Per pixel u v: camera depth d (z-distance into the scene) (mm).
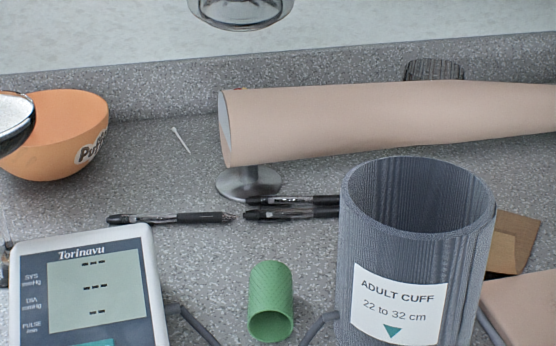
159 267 617
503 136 767
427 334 466
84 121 810
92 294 496
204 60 871
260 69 889
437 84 735
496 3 922
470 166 772
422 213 541
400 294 449
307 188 736
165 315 528
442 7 911
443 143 756
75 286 499
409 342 470
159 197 724
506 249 519
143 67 857
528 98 753
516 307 532
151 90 876
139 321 485
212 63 872
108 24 838
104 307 490
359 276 465
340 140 699
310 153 704
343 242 479
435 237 424
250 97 681
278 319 548
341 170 769
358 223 450
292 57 889
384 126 705
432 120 718
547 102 759
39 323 478
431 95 720
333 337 534
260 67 888
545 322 516
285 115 677
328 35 901
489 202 457
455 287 451
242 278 602
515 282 559
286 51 896
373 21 903
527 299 540
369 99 703
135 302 494
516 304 535
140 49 863
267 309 510
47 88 847
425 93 720
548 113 760
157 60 875
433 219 538
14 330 473
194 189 738
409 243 427
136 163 791
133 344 473
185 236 660
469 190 498
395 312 459
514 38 936
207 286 593
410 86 726
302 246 642
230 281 598
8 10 806
